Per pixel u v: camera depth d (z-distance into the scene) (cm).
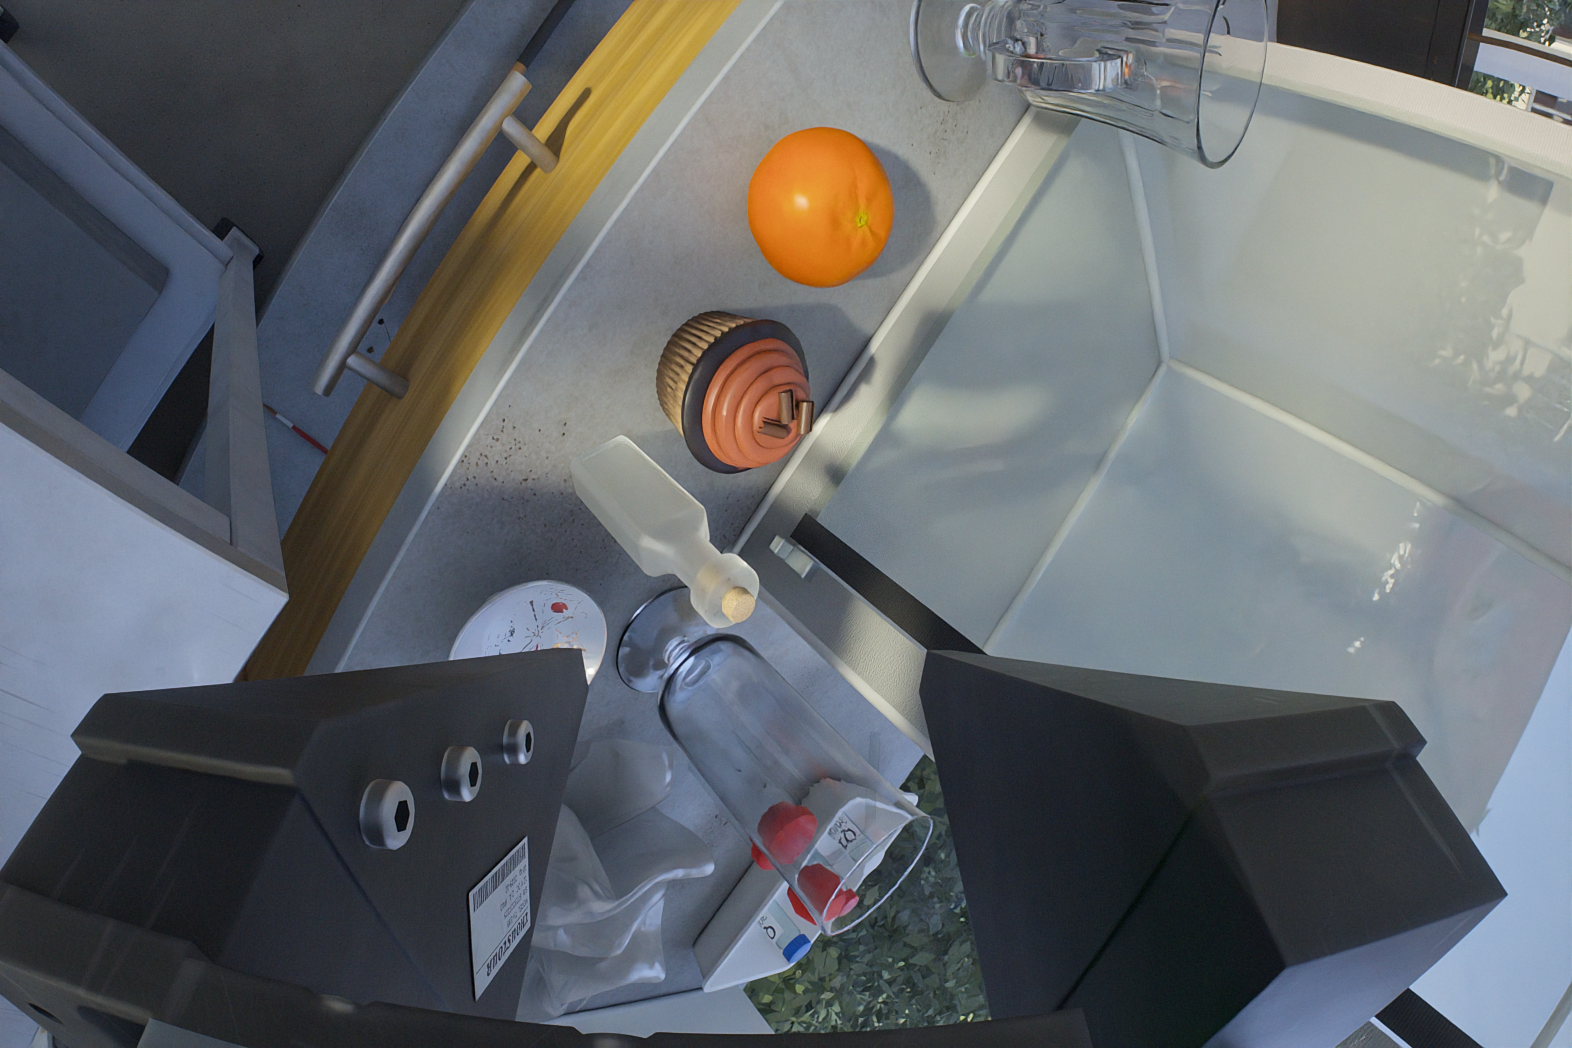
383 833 5.4
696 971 62.8
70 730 20.2
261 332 63.8
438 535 27.1
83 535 18.5
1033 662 11.0
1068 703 7.4
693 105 25.9
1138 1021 5.3
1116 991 5.8
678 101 26.7
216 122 66.0
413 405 31.2
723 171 28.0
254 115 68.6
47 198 39.6
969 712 11.0
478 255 33.2
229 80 64.8
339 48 71.4
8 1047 21.1
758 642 44.3
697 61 27.3
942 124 34.4
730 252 30.1
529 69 69.7
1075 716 7.2
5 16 42.9
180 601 21.8
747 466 29.7
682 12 31.2
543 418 28.0
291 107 71.1
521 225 31.5
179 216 54.8
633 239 26.9
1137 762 5.8
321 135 75.0
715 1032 60.1
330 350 28.9
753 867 57.9
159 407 75.1
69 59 51.7
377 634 27.0
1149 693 7.0
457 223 72.9
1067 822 7.2
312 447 72.8
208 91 63.8
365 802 5.4
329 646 27.4
